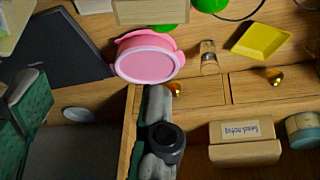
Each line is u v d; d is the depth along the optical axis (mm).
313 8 393
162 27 380
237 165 564
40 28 447
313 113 490
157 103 98
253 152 483
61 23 434
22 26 375
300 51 486
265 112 508
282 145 617
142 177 76
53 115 831
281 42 445
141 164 79
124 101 714
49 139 902
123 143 543
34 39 474
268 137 493
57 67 552
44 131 932
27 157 889
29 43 485
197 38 476
